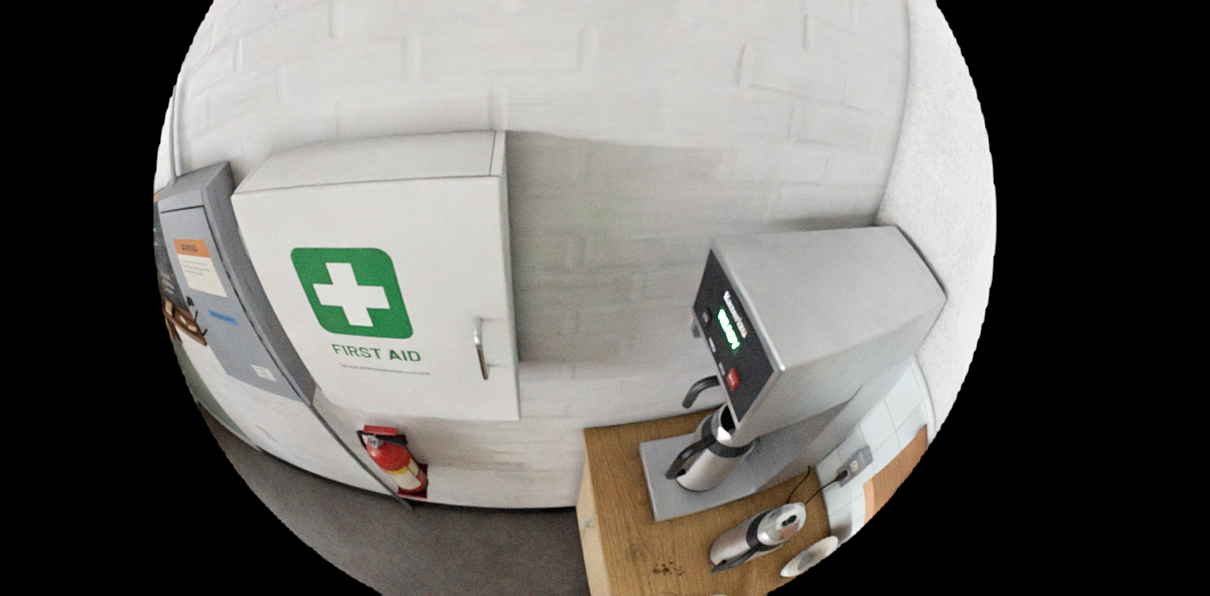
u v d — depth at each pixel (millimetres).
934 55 385
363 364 544
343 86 450
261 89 418
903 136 568
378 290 466
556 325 720
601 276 668
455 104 491
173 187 387
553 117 517
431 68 461
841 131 566
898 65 494
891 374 481
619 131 537
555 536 1315
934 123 453
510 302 546
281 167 427
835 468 656
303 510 1026
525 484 1175
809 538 525
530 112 510
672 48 480
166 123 331
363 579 708
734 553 486
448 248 443
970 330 297
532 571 1124
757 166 588
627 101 515
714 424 650
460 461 1033
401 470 835
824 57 492
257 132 452
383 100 472
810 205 643
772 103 532
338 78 443
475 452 995
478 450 988
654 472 791
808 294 438
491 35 449
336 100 459
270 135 461
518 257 630
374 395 593
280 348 608
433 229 428
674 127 541
